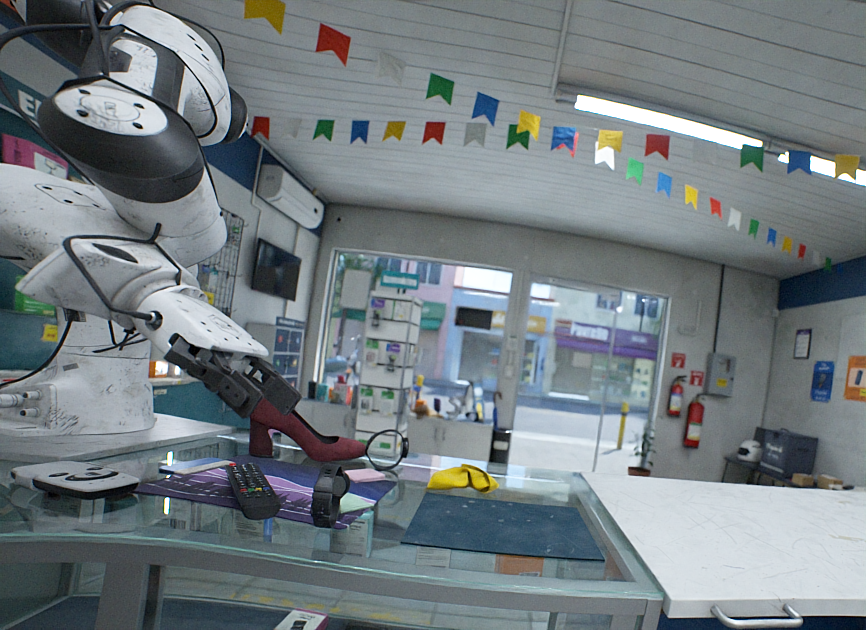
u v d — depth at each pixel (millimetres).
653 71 1764
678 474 4697
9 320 1594
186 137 380
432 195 3761
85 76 371
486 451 4049
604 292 4581
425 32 1688
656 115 2019
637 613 441
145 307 360
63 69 1703
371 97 2222
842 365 3587
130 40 431
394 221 4246
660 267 4554
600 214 3755
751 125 2026
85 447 576
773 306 4718
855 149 2043
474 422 4083
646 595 449
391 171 3276
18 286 317
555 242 4426
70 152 340
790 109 1841
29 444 566
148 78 401
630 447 7234
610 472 5120
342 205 4178
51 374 631
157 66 419
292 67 2002
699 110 1991
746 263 4421
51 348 1720
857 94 1679
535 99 2121
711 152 1950
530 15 1538
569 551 525
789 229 3271
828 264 3458
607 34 1585
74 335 628
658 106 2003
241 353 412
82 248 321
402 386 2320
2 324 1579
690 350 4636
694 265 4592
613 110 2078
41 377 632
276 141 2839
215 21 1780
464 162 3012
